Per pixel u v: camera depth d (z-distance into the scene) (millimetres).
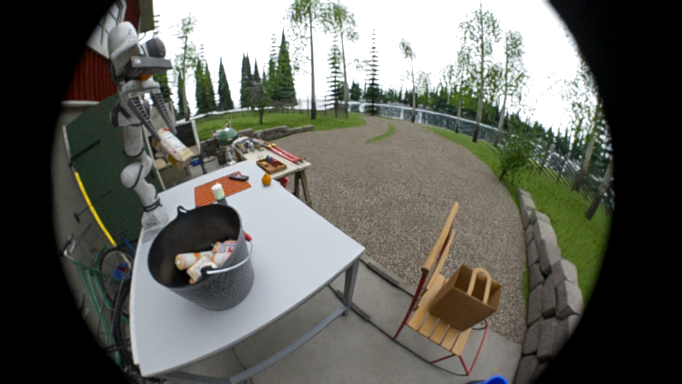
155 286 352
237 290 370
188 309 332
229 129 3138
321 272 530
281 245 633
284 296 444
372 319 966
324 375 616
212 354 244
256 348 735
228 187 1034
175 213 741
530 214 1347
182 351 203
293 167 1532
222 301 330
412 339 780
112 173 704
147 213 569
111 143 627
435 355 628
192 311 331
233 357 633
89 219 476
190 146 2814
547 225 954
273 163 1542
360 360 702
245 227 713
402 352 710
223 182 1099
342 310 875
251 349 721
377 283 1238
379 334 857
